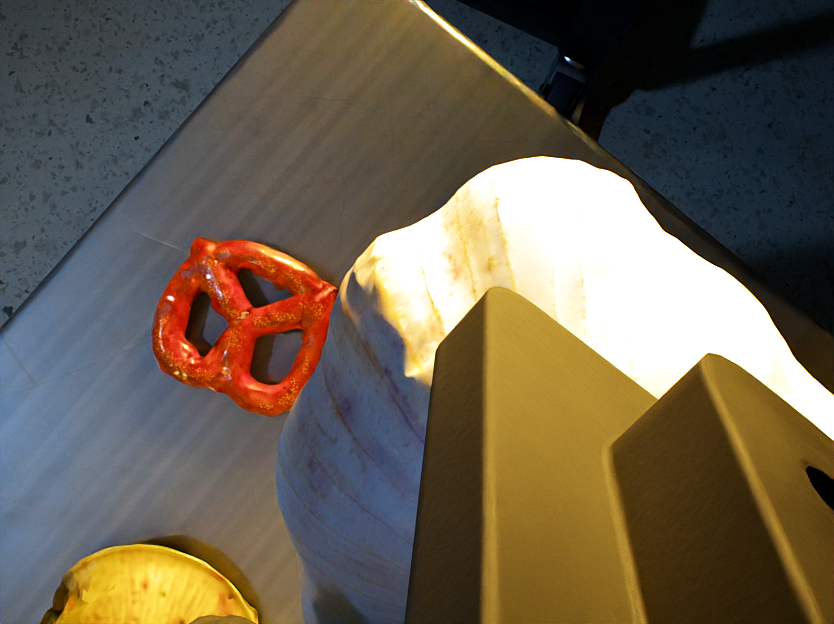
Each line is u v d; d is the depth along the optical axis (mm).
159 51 1148
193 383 218
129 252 226
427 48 238
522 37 1185
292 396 219
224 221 229
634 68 1191
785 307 237
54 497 219
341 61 236
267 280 228
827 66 1212
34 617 215
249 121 232
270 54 235
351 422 75
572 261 73
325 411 78
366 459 73
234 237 229
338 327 80
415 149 235
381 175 233
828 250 1183
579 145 238
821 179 1193
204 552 220
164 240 227
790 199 1187
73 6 1146
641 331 72
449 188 234
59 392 221
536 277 72
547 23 982
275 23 236
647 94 1189
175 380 224
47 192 1118
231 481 222
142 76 1143
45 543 217
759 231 1179
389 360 73
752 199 1183
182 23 1154
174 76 1146
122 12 1150
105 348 223
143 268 226
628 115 1184
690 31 1203
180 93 1144
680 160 1182
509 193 78
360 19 237
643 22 1200
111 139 1131
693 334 72
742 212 1180
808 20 1217
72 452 220
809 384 80
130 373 223
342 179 232
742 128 1193
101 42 1144
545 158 84
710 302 76
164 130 1137
